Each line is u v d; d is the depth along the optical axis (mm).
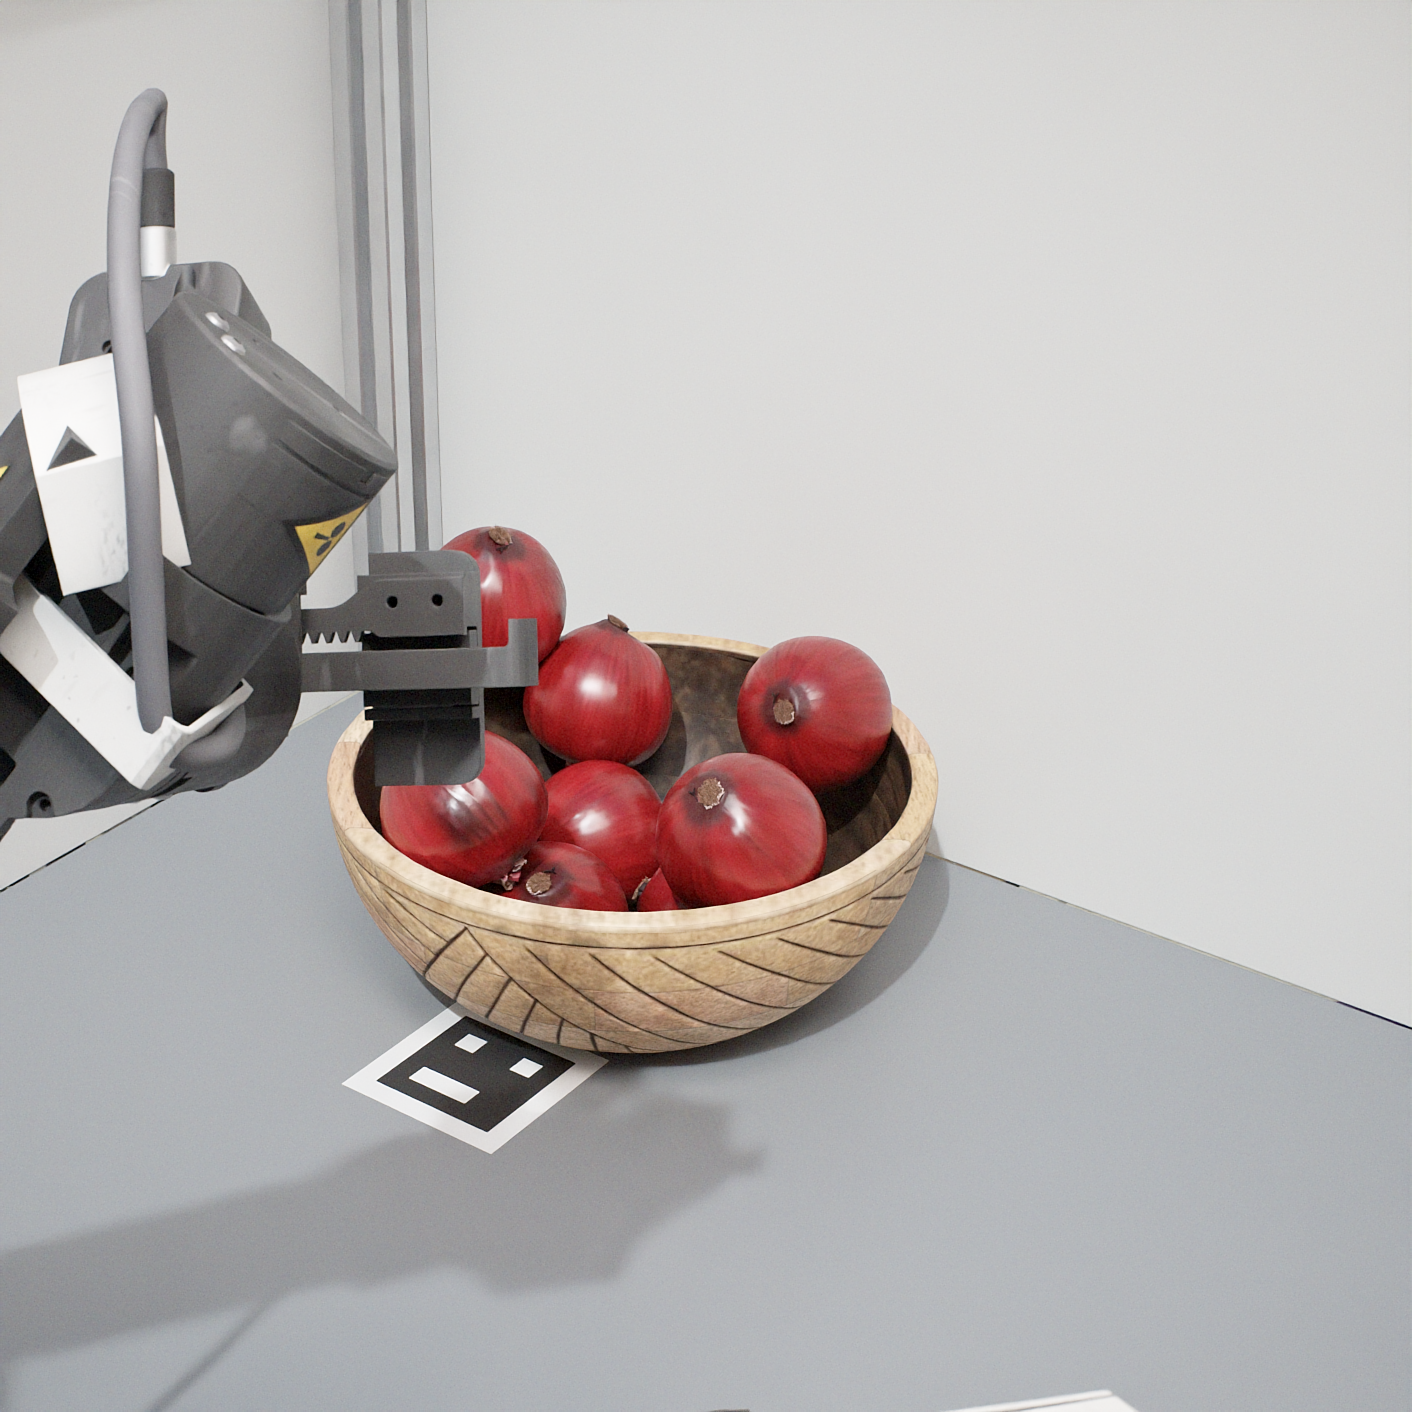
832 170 1199
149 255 591
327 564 1462
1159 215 1098
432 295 1398
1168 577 1180
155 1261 1054
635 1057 1186
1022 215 1144
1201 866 1238
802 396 1272
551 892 1147
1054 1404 303
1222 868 1231
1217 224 1081
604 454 1373
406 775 639
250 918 1297
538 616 1236
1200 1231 1063
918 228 1183
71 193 1202
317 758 1449
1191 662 1192
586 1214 1082
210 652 515
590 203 1303
